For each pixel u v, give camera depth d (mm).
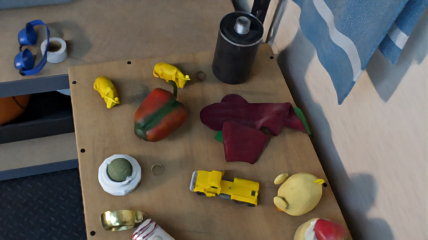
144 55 968
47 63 924
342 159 784
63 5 1018
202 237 665
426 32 536
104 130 743
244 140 750
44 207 1275
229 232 674
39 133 1221
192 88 813
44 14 996
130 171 674
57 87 938
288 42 926
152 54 973
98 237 646
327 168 844
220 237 668
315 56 822
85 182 689
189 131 762
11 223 1237
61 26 983
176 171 718
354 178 754
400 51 522
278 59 990
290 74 940
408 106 591
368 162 706
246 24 725
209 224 677
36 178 1319
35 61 923
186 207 687
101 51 959
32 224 1244
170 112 700
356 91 708
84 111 758
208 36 1022
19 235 1222
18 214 1253
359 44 565
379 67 640
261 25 754
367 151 704
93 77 798
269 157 754
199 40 1012
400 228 648
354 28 567
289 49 927
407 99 591
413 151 595
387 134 646
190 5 1069
